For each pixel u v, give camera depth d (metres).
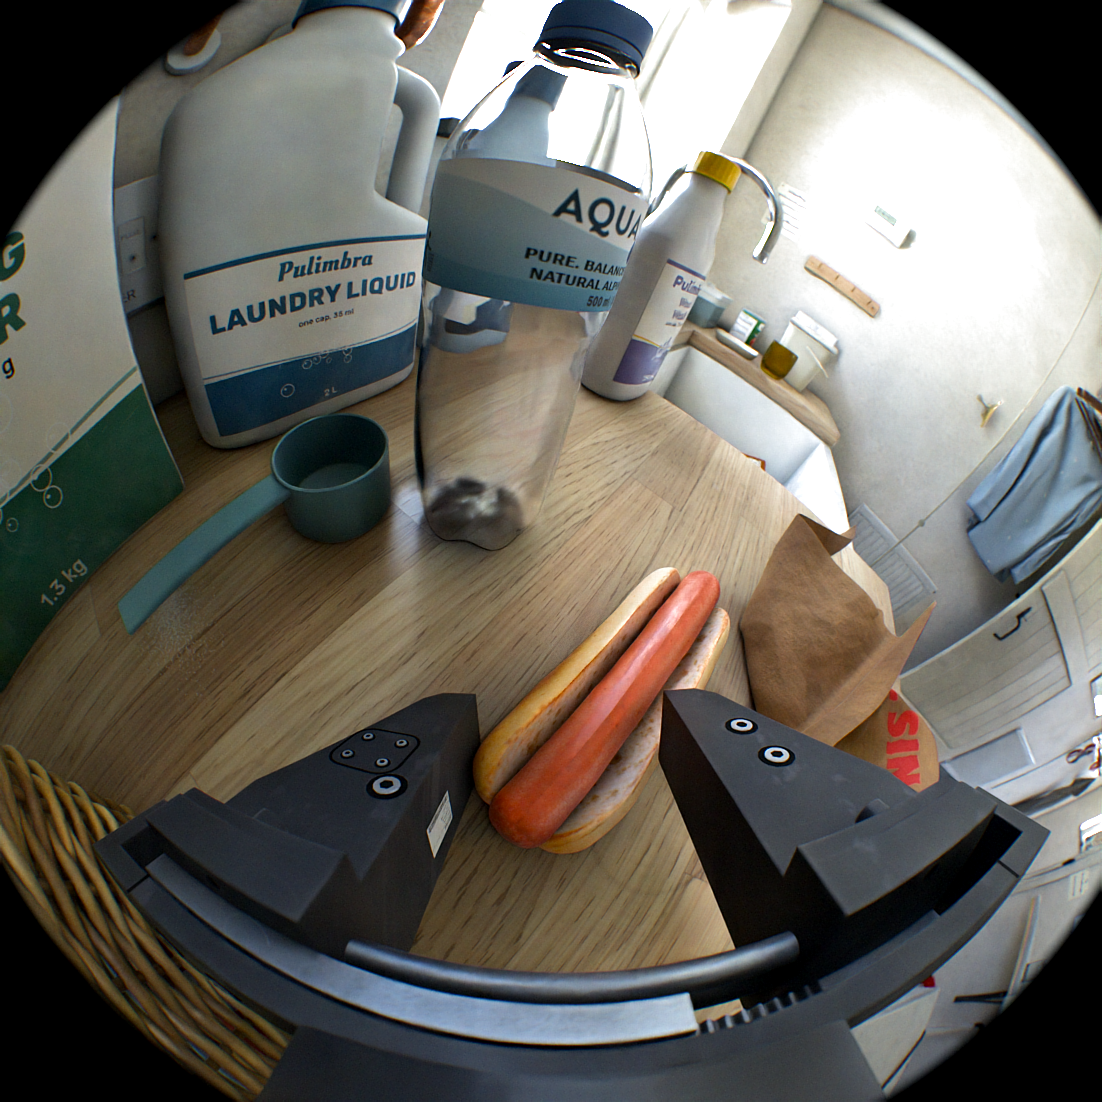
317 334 0.137
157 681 0.074
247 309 0.096
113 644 0.068
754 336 0.770
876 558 0.981
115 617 0.074
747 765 0.056
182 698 0.077
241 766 0.076
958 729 0.888
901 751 0.112
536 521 0.183
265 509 0.102
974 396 0.518
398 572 0.142
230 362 0.108
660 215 0.176
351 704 0.106
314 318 0.129
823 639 0.137
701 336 0.721
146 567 0.093
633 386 0.288
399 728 0.076
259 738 0.085
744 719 0.075
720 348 0.714
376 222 0.113
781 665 0.144
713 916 0.086
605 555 0.184
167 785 0.056
